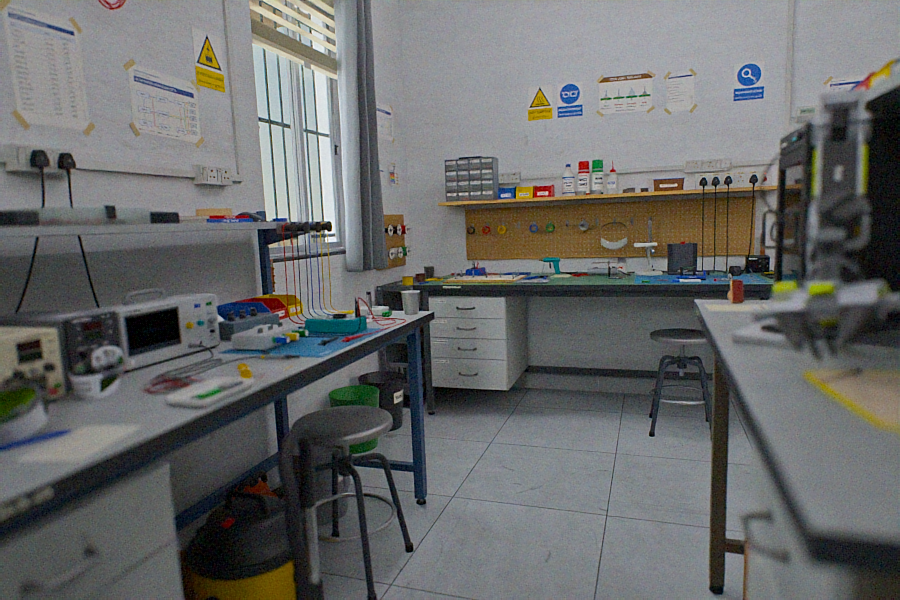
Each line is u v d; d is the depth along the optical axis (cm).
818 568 56.0
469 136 375.7
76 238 166.9
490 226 377.9
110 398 121.4
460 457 275.2
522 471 257.3
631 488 237.2
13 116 150.2
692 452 270.6
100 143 173.9
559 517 216.4
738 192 330.6
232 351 163.1
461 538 204.7
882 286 79.4
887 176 116.9
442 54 374.0
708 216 335.9
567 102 353.3
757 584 87.3
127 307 146.4
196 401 111.5
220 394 114.7
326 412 190.5
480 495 236.3
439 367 330.7
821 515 46.9
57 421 107.5
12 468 86.3
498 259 380.8
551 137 359.4
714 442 163.6
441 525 214.0
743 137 326.0
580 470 256.0
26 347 114.5
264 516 149.1
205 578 141.5
